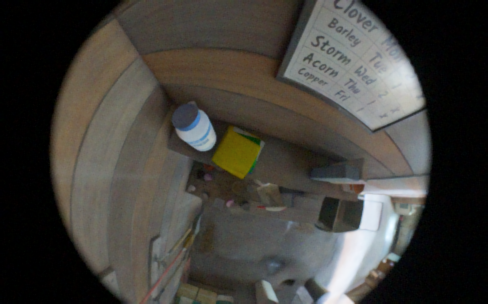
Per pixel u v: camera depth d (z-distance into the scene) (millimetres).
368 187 777
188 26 108
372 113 135
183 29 114
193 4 67
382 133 157
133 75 183
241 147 436
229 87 274
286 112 303
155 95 309
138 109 257
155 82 281
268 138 489
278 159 466
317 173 402
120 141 219
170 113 439
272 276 1222
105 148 166
